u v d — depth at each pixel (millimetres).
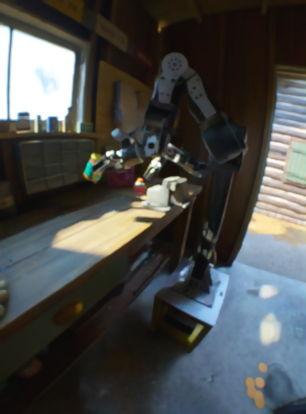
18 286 211
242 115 1055
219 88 1007
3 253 278
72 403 377
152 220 532
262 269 1409
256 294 1104
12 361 160
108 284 423
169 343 765
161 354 695
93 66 714
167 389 500
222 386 489
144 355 684
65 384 452
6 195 415
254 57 794
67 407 355
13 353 165
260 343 690
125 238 417
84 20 450
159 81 273
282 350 603
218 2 619
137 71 1043
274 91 788
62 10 347
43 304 203
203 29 875
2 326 136
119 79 830
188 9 747
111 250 362
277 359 559
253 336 749
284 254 1639
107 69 720
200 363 632
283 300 990
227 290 1182
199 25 870
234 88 998
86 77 651
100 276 381
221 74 947
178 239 1223
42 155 499
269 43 664
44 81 522
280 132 2305
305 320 755
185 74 258
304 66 615
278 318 839
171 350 720
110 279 426
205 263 625
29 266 265
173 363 641
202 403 421
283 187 2602
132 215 559
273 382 444
